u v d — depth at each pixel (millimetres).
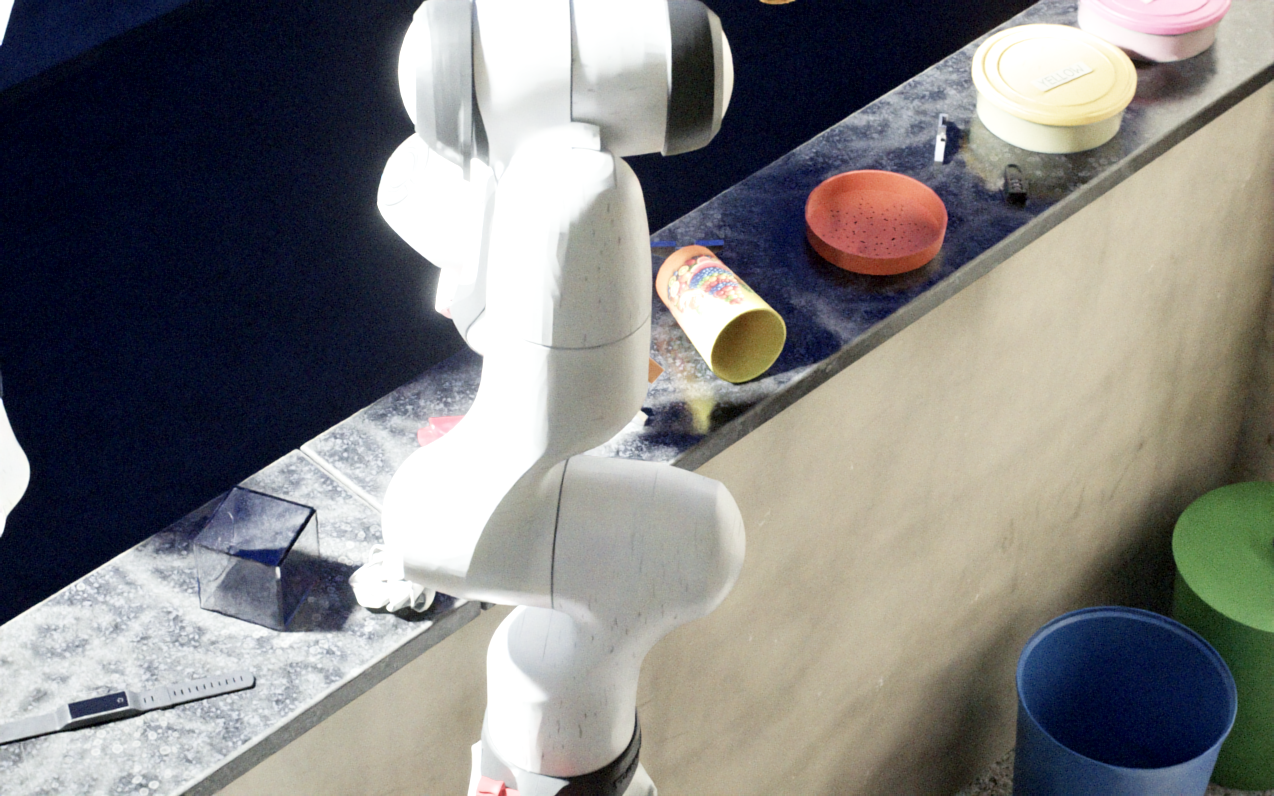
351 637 2361
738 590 2781
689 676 2793
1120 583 3490
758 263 2752
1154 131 2934
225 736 2275
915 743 3273
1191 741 3287
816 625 2941
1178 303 3210
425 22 1816
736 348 2649
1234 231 3226
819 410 2723
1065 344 3048
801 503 2788
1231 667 3311
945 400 2906
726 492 1959
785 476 2738
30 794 2224
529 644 2028
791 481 2751
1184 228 3124
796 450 2728
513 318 1823
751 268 2746
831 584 2921
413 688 2439
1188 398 3364
